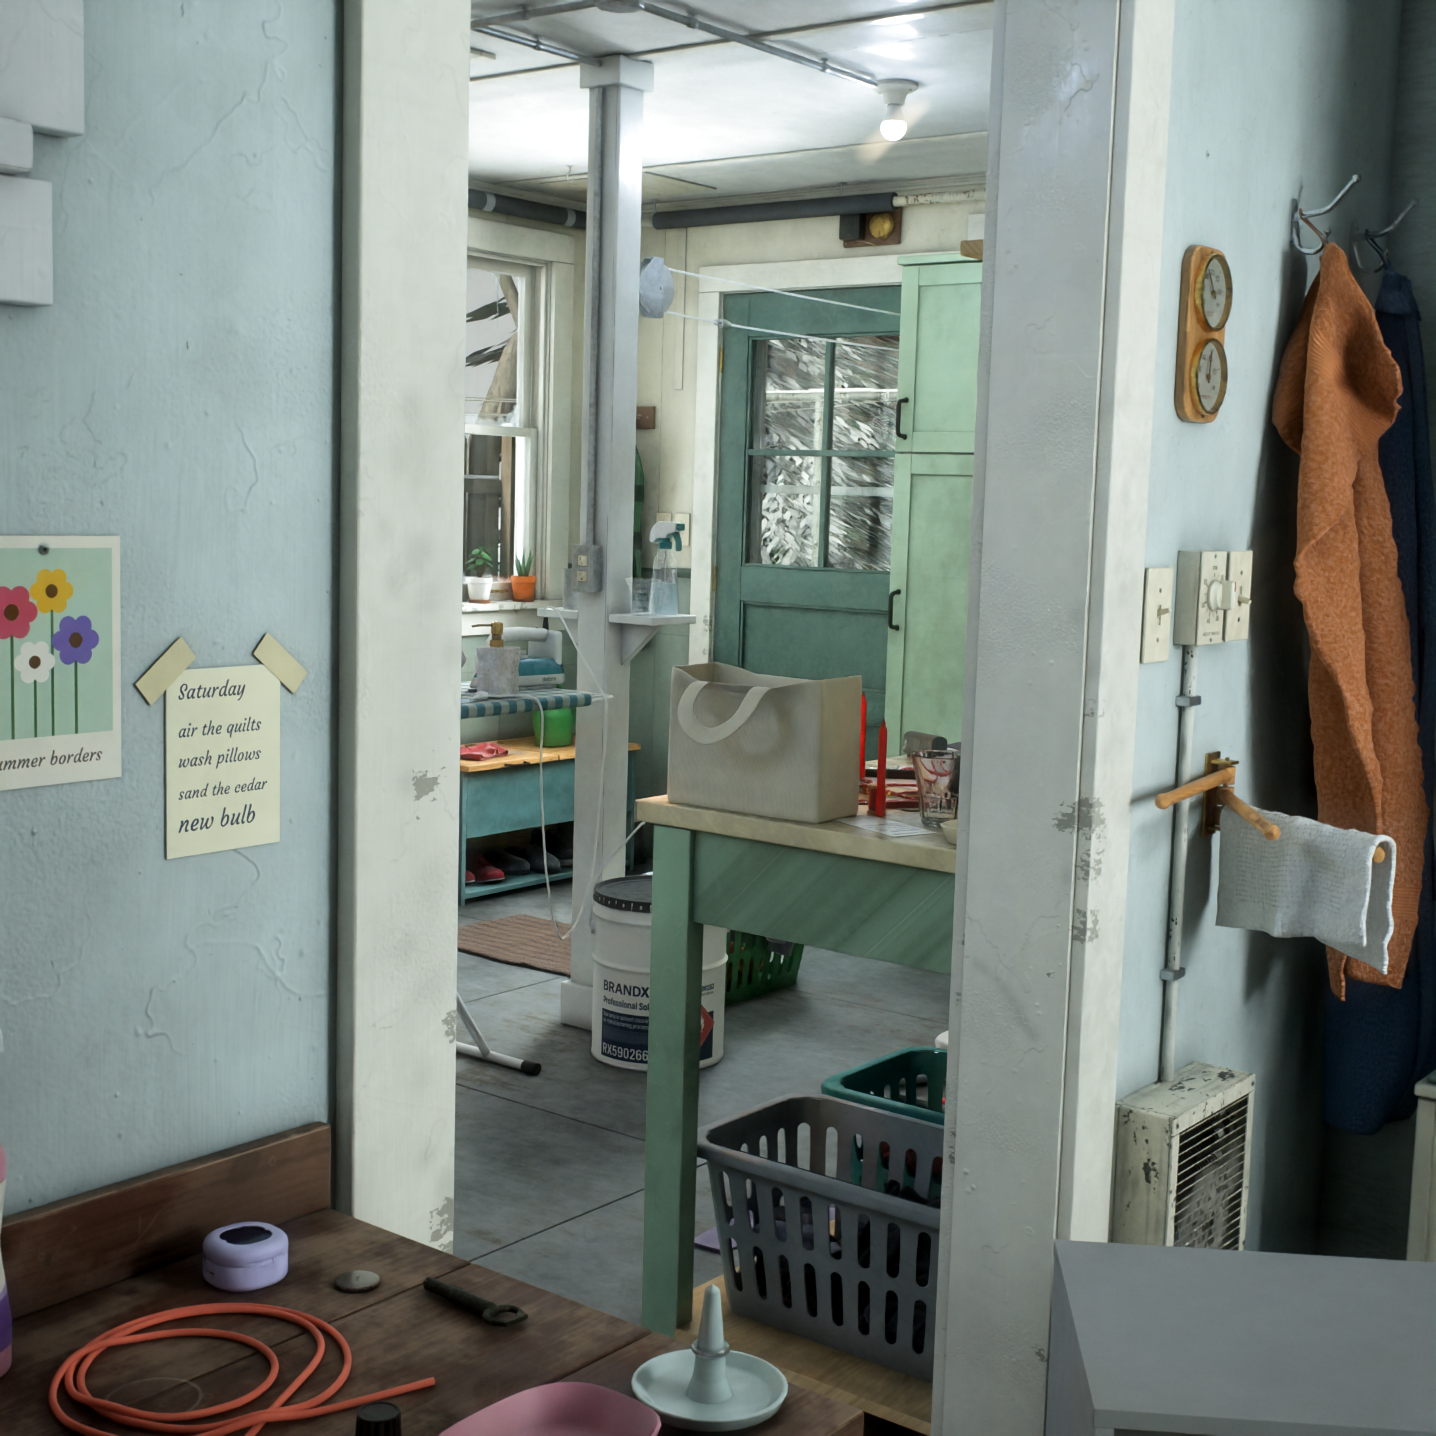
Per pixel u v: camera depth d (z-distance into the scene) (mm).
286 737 1272
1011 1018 2267
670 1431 1021
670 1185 2823
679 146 5698
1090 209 2130
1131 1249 2100
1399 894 2506
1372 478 2513
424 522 1325
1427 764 2685
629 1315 3143
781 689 2637
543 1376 1080
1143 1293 1984
